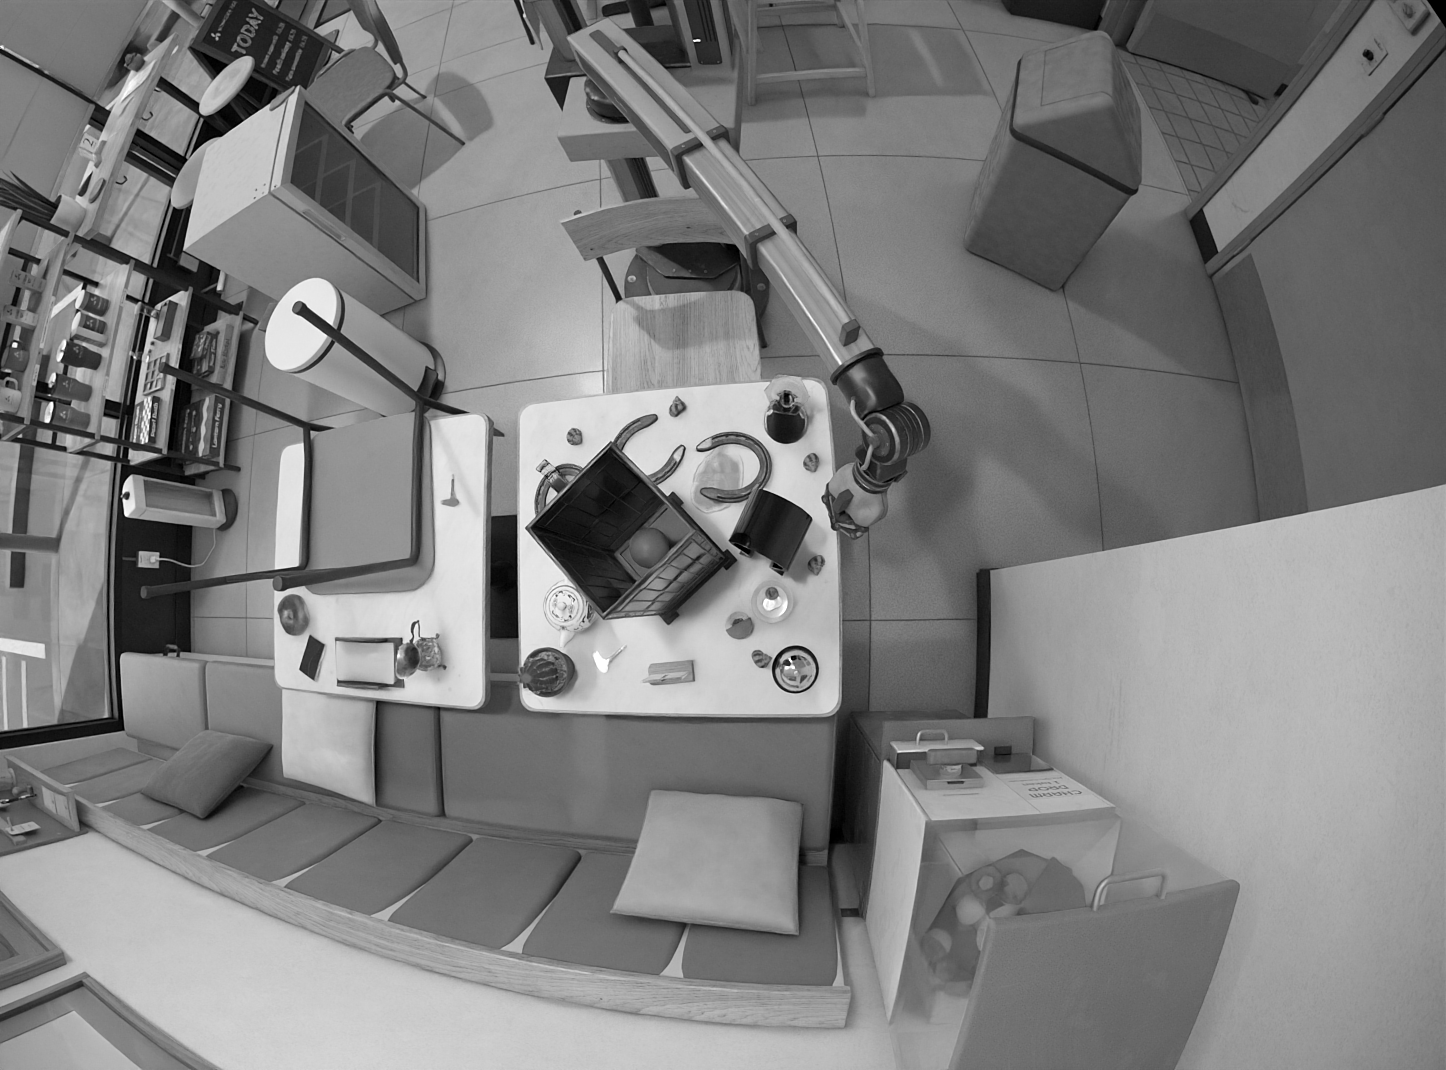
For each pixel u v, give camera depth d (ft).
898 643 5.378
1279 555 1.243
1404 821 0.499
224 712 5.982
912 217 5.258
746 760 4.337
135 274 9.497
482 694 3.972
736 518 3.497
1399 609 0.629
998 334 5.018
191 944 3.075
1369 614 0.767
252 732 5.834
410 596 4.148
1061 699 3.293
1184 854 1.699
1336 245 1.821
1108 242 4.484
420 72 7.318
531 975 3.003
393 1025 2.664
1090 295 4.625
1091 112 2.449
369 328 5.612
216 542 8.094
